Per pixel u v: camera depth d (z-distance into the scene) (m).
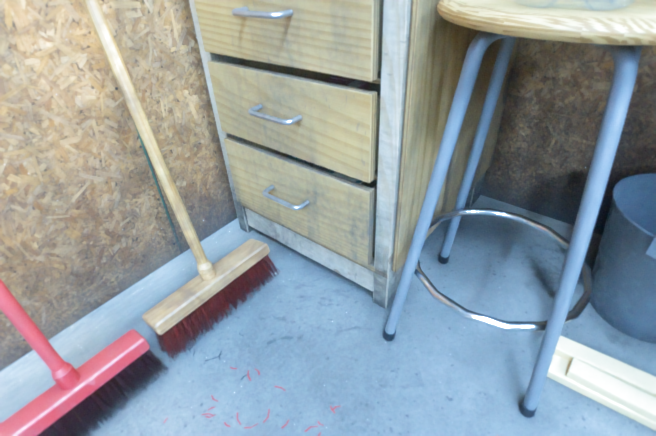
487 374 0.741
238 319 0.881
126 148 0.847
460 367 0.756
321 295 0.929
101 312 0.915
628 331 0.782
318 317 0.876
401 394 0.718
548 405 0.683
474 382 0.729
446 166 0.571
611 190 0.982
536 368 0.616
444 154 0.560
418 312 0.873
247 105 0.809
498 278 0.944
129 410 0.714
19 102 0.661
